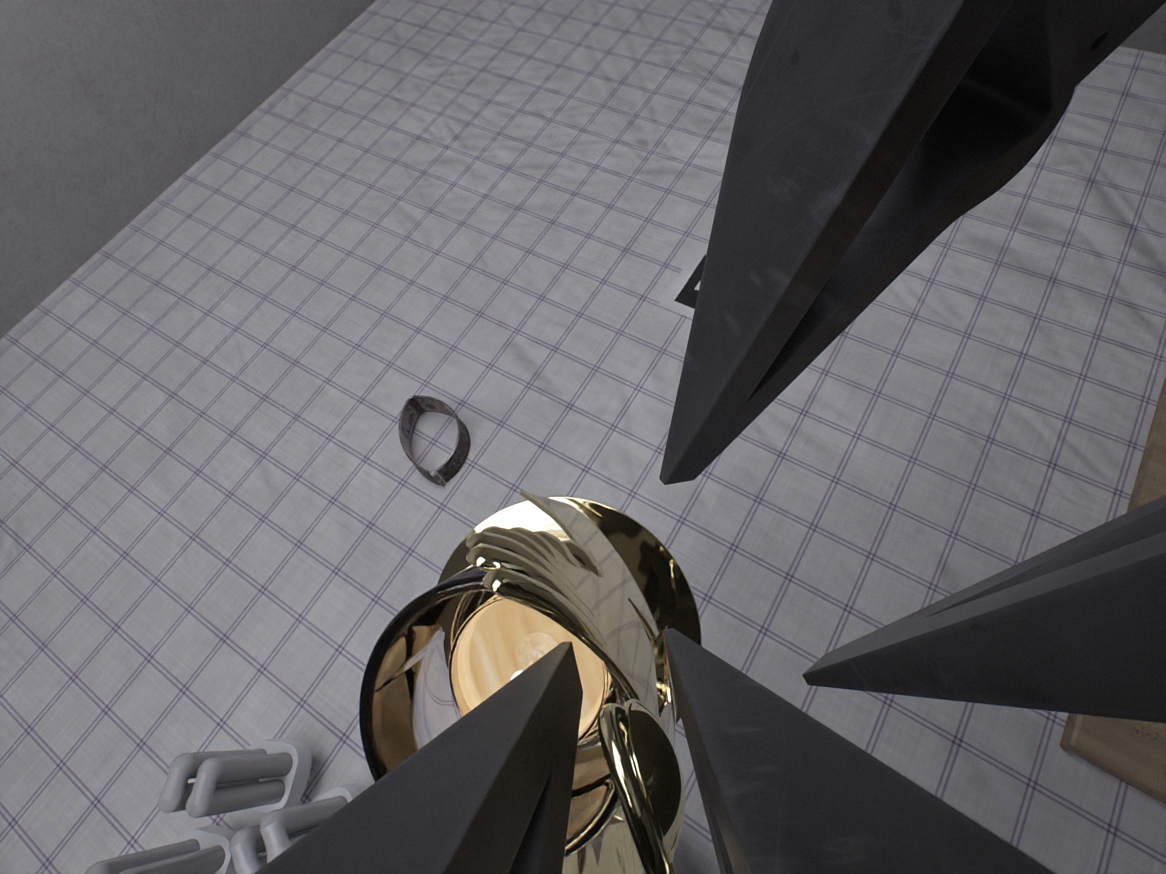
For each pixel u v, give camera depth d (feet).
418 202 1.897
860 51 0.198
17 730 1.326
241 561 1.436
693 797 1.118
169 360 1.738
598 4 2.238
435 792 0.188
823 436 1.394
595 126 1.950
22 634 1.424
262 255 1.879
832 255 0.245
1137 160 1.627
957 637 0.220
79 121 2.265
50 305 1.897
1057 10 0.210
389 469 1.496
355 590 1.371
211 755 0.991
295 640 1.338
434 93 2.127
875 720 1.136
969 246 1.573
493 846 0.185
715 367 0.280
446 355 1.626
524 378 1.563
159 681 1.335
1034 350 1.423
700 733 0.199
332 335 1.704
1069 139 1.687
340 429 1.564
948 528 1.271
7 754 1.306
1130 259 1.498
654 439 1.443
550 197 1.836
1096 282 1.482
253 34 2.649
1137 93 1.730
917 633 0.237
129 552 1.483
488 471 1.460
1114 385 1.362
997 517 1.269
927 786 1.082
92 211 2.428
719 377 0.279
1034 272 1.515
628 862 0.926
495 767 0.198
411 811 0.180
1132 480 1.268
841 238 0.238
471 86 2.118
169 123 2.523
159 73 2.414
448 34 2.272
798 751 0.178
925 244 0.299
